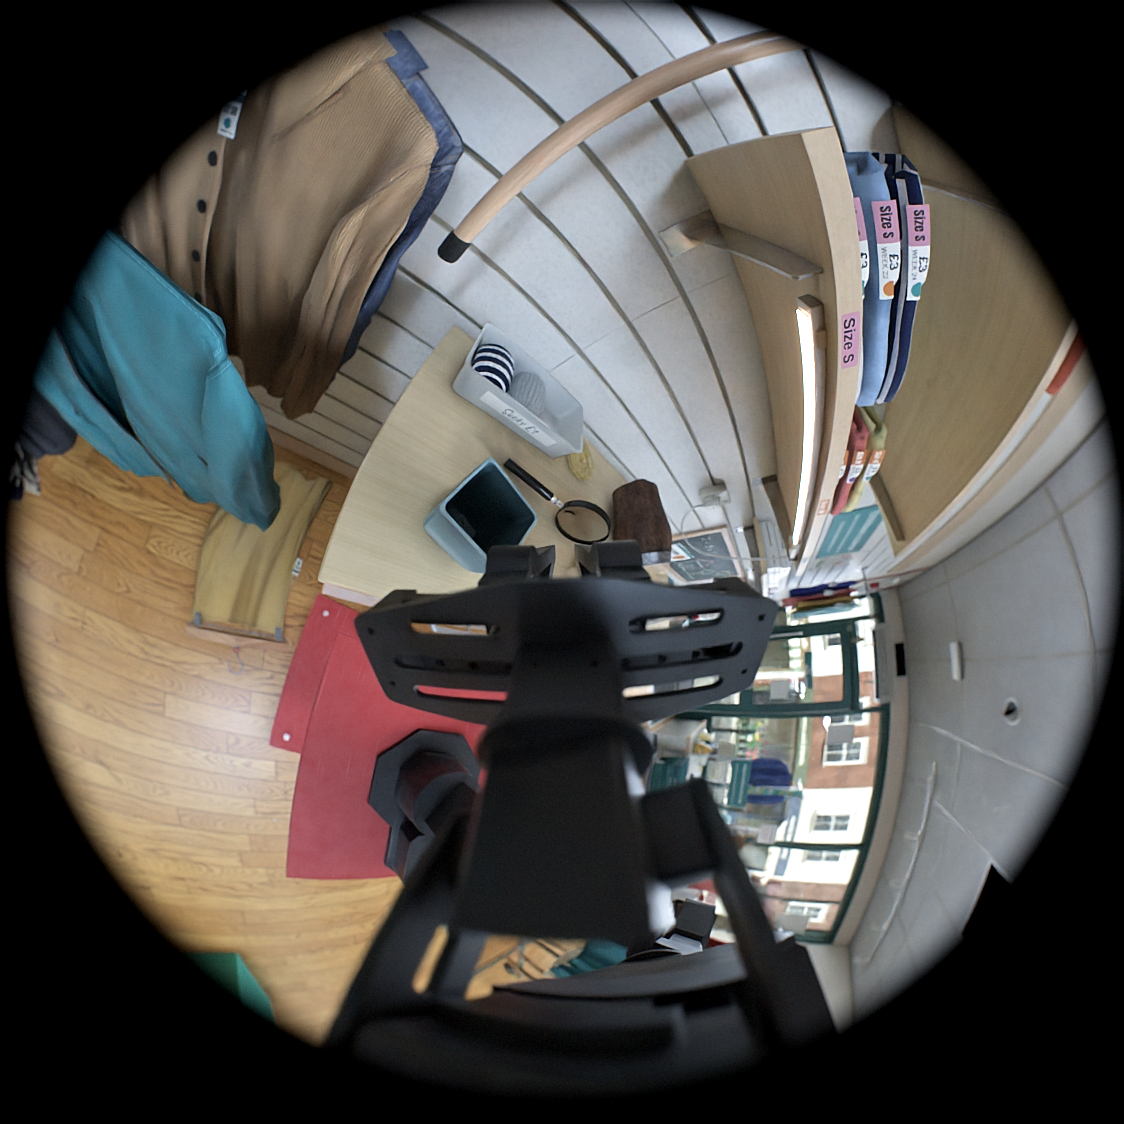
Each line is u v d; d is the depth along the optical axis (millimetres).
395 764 297
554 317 341
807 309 110
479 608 74
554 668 65
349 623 727
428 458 292
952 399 123
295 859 123
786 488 520
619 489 563
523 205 178
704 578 1569
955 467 158
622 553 112
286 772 421
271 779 374
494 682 82
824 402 173
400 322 330
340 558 203
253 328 169
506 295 306
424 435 291
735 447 560
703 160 80
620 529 550
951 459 163
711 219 163
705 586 91
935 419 174
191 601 336
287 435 558
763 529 829
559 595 73
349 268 152
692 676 82
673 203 157
